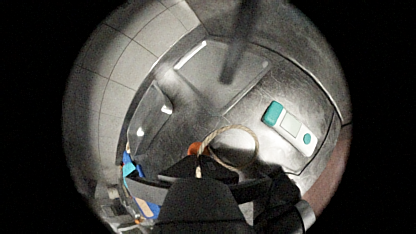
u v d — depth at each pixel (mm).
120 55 172
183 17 196
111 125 334
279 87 154
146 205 265
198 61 280
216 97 218
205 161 123
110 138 366
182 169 94
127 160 382
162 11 123
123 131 408
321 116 86
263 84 174
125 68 231
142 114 341
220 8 118
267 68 155
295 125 107
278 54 163
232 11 113
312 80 102
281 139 139
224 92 211
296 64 129
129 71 256
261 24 107
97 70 118
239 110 191
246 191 60
